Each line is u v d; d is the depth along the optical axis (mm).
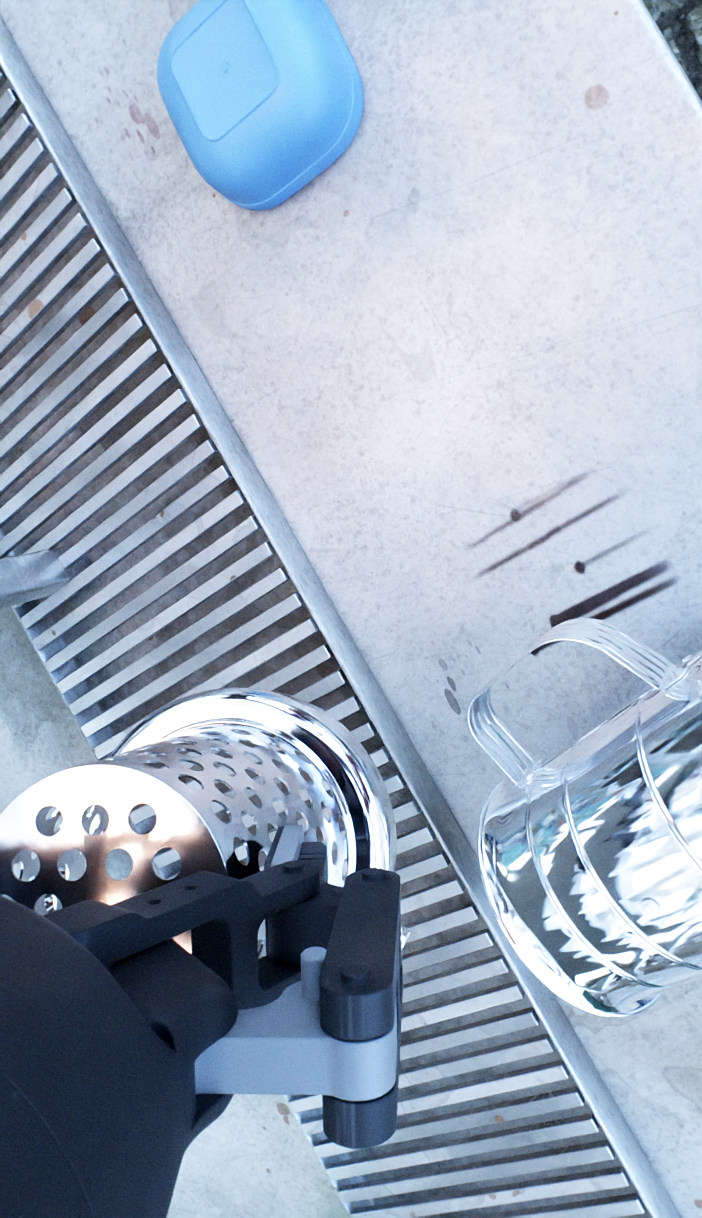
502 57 404
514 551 451
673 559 419
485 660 471
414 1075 516
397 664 495
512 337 429
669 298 396
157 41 476
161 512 508
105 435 517
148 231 504
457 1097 506
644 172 389
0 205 514
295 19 404
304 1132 567
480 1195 515
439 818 484
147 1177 102
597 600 438
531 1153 498
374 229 447
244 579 523
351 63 428
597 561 434
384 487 475
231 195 452
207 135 427
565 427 427
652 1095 484
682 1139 482
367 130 438
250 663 504
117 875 628
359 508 484
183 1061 123
